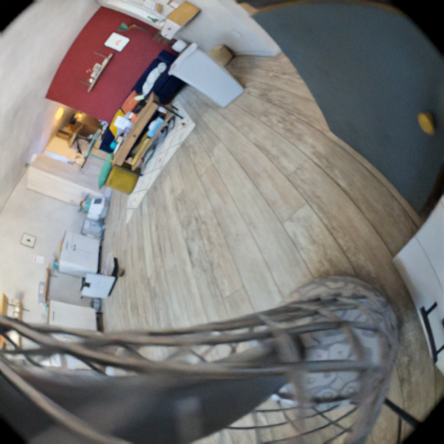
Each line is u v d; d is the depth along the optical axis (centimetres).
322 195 59.1
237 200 89.6
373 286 30.5
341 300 24.0
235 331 69.5
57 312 166.0
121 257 197.2
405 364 19.3
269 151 82.5
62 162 301.2
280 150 77.8
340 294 31.7
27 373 6.0
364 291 27.9
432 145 11.2
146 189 188.8
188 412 13.2
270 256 69.0
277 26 20.9
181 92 231.6
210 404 15.5
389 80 11.6
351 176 51.6
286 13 14.8
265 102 93.2
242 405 18.2
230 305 75.5
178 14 75.8
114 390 11.1
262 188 80.4
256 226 77.6
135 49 200.4
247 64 123.1
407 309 27.1
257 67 110.5
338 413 26.7
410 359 18.7
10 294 138.0
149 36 187.8
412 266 19.9
